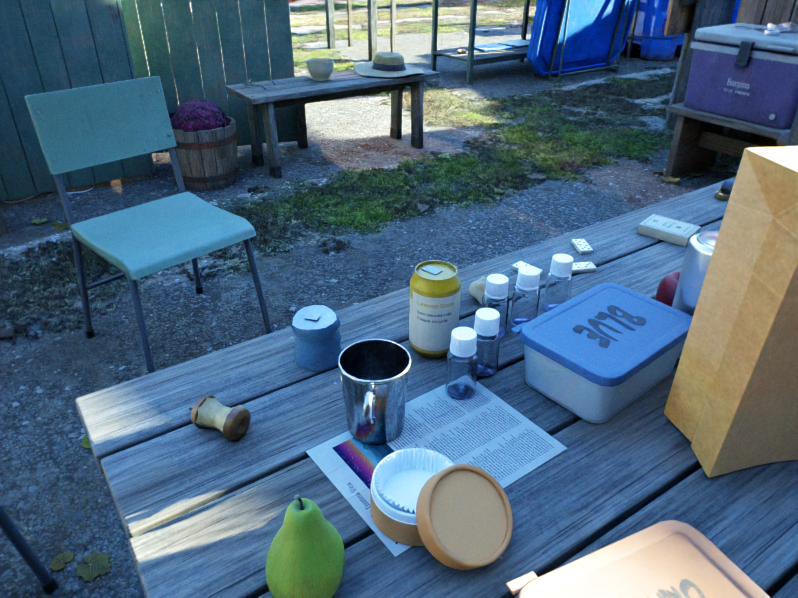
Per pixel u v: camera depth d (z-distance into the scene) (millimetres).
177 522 618
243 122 3978
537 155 3947
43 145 1865
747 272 605
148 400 775
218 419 706
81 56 3139
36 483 1645
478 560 559
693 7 4185
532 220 3112
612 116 4780
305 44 7457
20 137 3138
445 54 5871
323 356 822
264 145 4144
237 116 3949
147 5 3514
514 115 4798
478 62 5685
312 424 739
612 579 490
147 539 601
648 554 509
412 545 593
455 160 3881
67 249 2797
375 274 2627
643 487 659
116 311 2370
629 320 790
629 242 1165
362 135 4349
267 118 3461
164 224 1986
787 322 571
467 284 1027
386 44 7606
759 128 3100
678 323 785
